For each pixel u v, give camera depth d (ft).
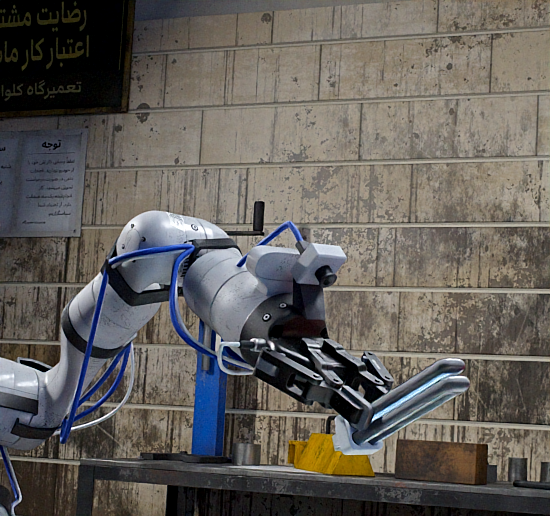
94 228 10.875
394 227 9.873
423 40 9.961
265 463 10.046
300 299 3.871
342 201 10.059
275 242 10.233
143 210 10.717
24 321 11.029
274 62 10.421
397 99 9.985
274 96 10.386
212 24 10.677
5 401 4.794
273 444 10.039
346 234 10.014
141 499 10.413
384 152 9.975
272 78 10.411
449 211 9.723
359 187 10.019
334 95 10.189
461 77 9.811
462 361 3.403
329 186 10.115
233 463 9.465
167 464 8.741
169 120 10.724
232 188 10.431
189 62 10.717
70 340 4.584
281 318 3.861
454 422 9.521
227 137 10.502
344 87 10.165
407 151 9.905
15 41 11.379
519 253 9.485
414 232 9.808
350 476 8.426
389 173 9.939
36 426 4.894
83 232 10.911
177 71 10.750
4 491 4.686
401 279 9.803
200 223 4.387
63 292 10.916
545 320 9.356
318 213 10.123
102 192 10.887
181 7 10.883
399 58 10.019
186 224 4.323
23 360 5.041
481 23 9.801
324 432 9.893
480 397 9.469
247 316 3.923
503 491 7.862
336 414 9.873
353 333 9.898
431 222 9.766
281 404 10.053
